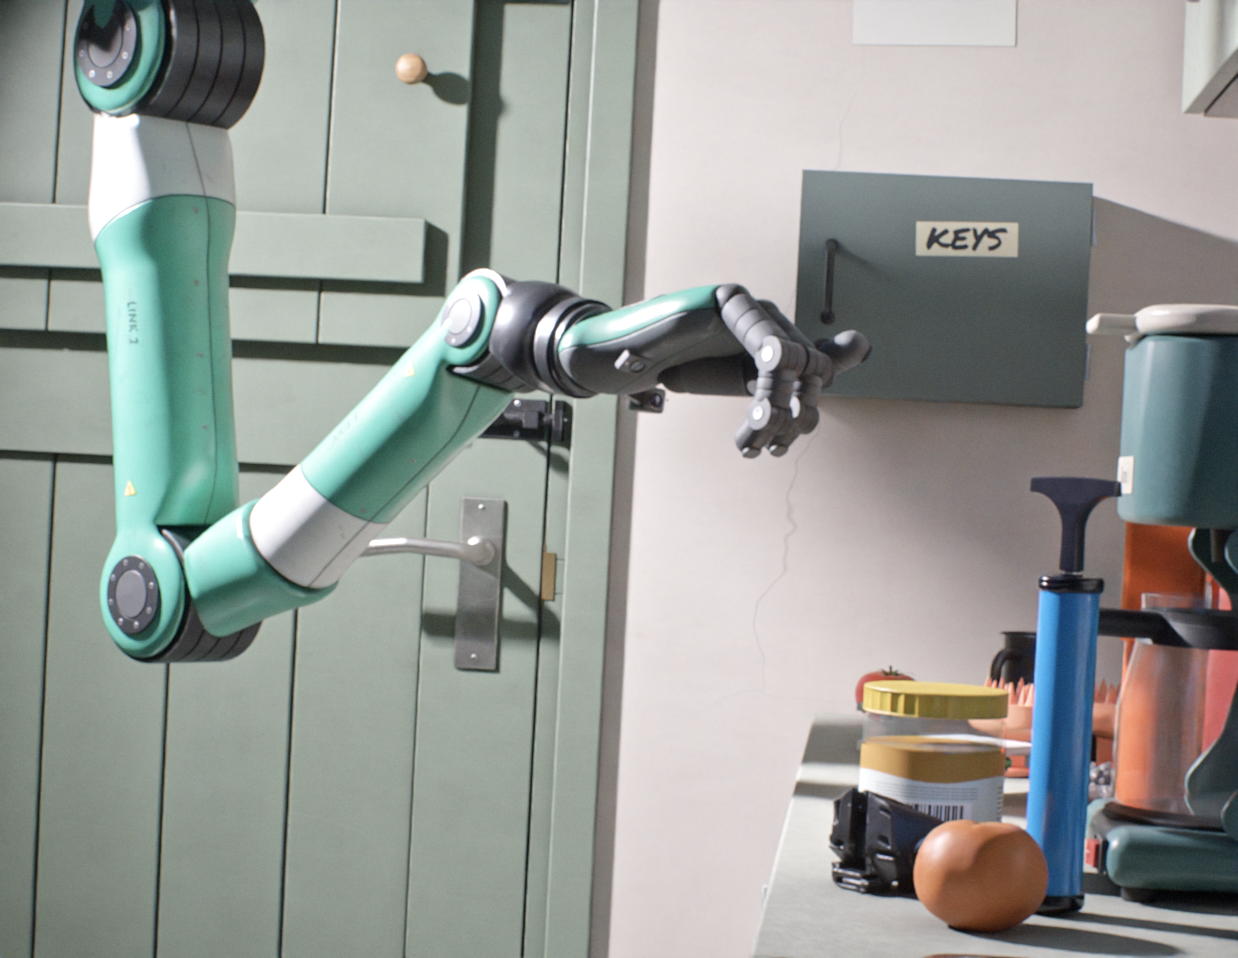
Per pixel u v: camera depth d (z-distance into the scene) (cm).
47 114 251.6
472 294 178.0
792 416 161.0
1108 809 144.6
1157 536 155.8
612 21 247.2
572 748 247.3
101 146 200.4
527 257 249.5
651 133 248.1
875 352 238.1
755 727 247.0
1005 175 245.2
